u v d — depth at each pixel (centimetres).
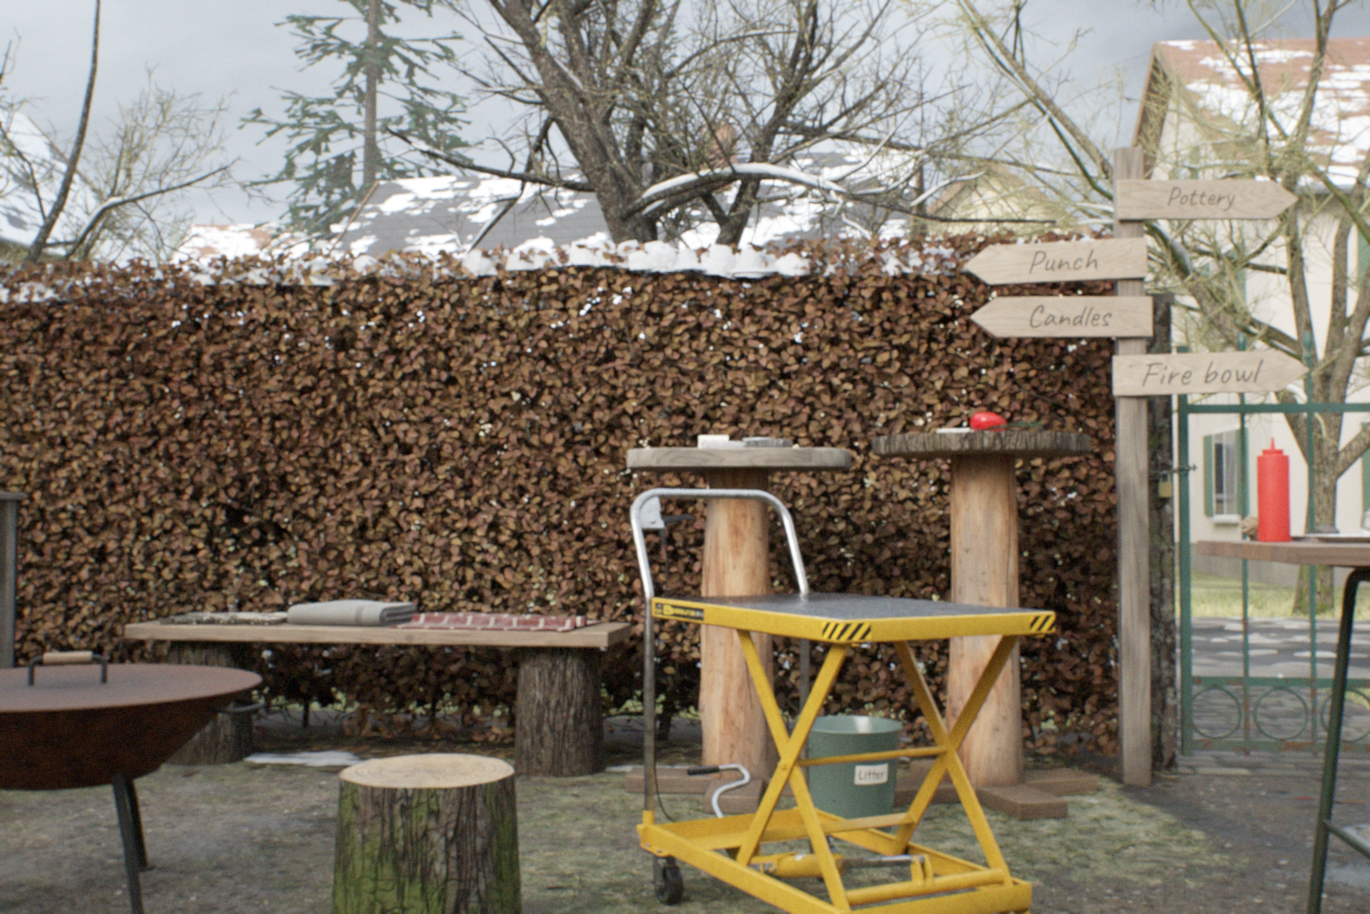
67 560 542.4
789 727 521.3
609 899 282.7
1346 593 259.6
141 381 490.5
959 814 367.7
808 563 479.1
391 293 480.0
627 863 314.8
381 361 503.5
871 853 324.5
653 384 489.1
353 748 469.0
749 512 395.0
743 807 367.4
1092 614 459.3
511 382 474.0
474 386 518.0
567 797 389.6
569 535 467.5
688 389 513.3
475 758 260.0
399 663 488.9
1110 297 412.5
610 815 365.9
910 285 450.1
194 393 487.9
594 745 426.1
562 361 476.9
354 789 236.4
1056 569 444.7
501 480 475.0
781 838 254.8
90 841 334.7
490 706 468.5
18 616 516.9
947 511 449.4
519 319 473.5
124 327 516.2
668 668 454.1
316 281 483.9
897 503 490.5
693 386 467.0
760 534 395.9
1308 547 202.7
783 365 496.5
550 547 468.6
